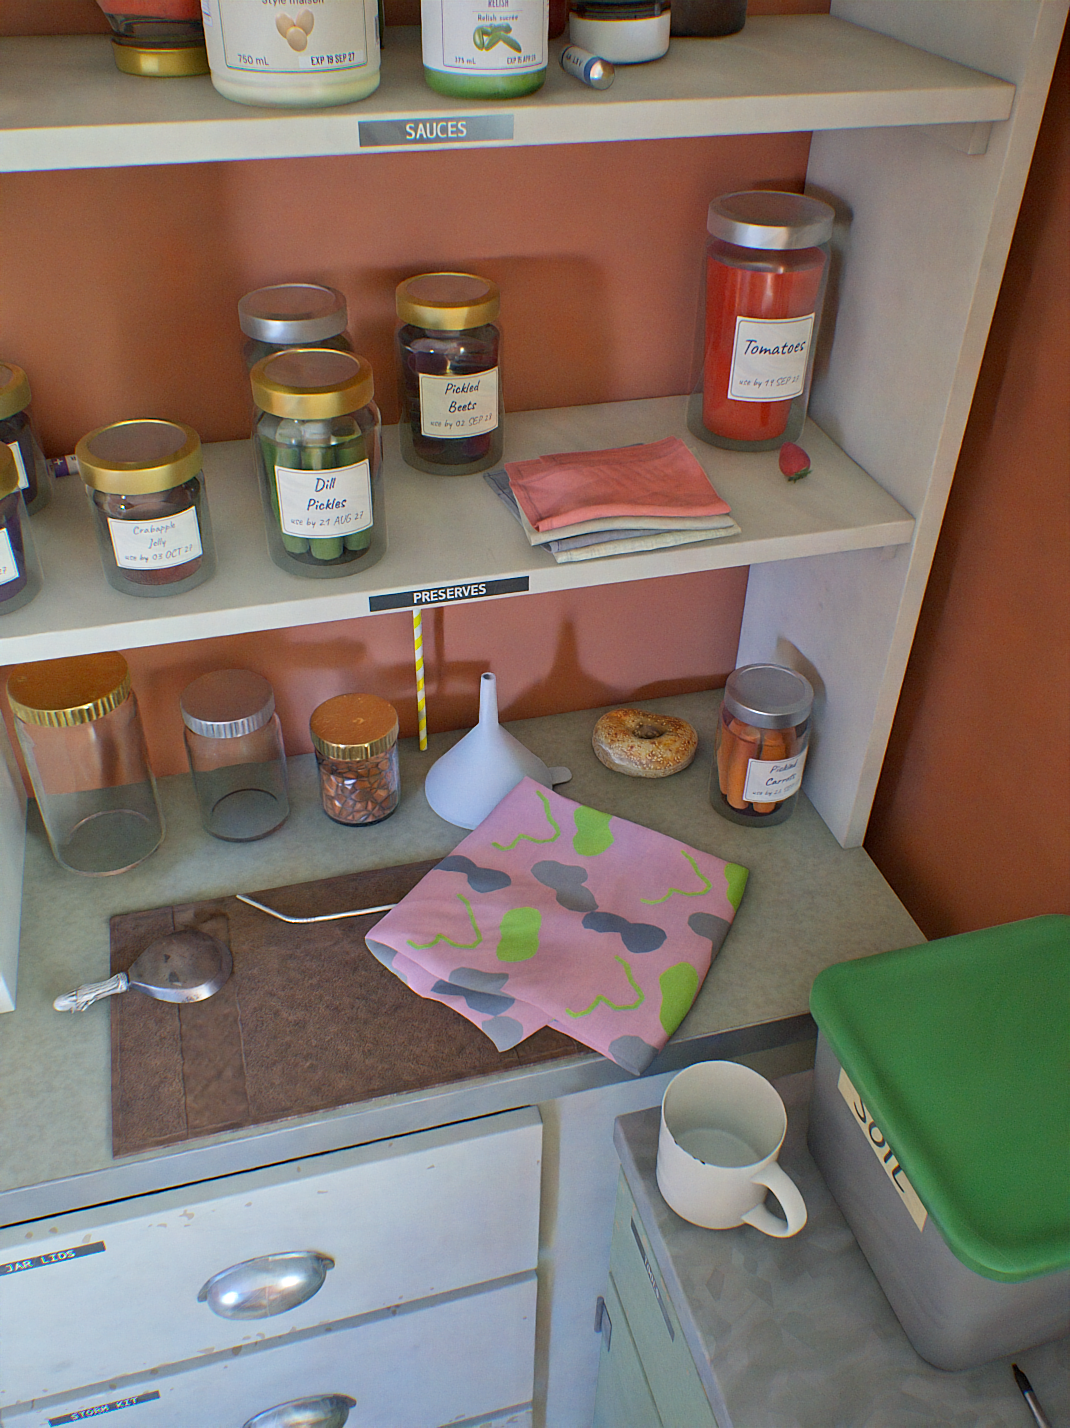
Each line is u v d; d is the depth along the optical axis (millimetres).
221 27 614
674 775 1150
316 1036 907
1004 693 930
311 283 909
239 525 858
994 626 929
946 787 1029
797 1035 950
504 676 1177
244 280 895
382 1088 873
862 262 900
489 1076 887
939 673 1012
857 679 1004
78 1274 887
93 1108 860
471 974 932
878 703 979
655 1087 977
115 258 863
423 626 1117
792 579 1091
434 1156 920
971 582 949
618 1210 912
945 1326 697
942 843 1048
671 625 1195
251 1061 888
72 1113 857
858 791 1035
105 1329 938
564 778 1140
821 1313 757
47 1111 857
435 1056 895
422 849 1067
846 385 949
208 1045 899
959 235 785
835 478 930
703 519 841
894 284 864
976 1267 632
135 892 1021
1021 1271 625
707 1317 754
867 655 982
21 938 980
